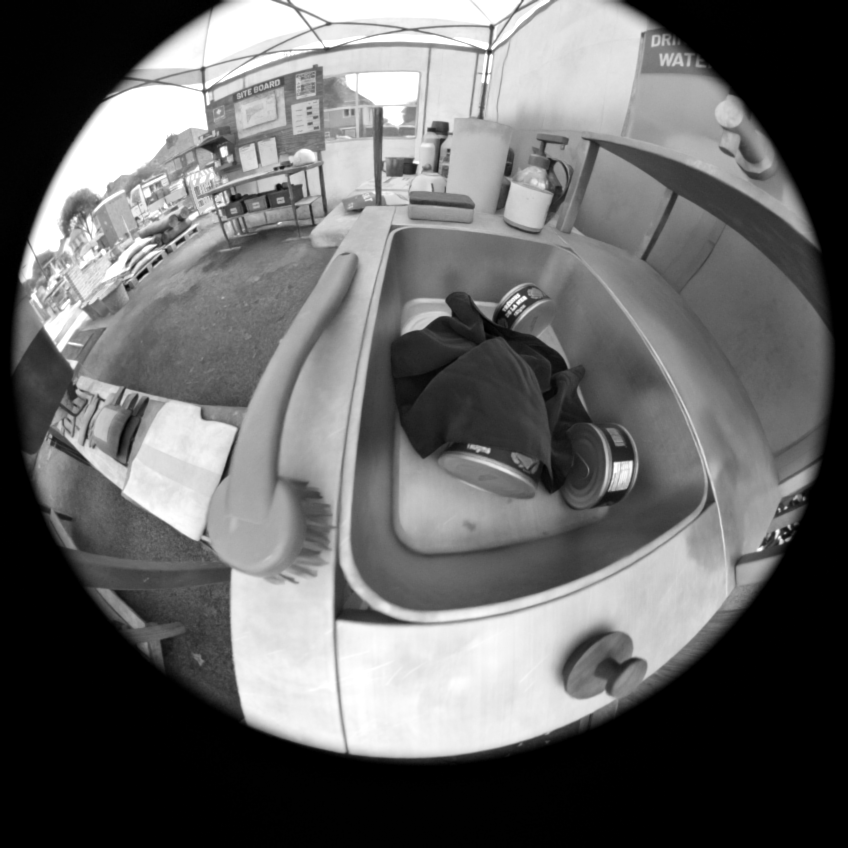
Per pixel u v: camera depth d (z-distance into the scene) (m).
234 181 1.488
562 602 0.060
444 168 0.753
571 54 0.301
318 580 0.067
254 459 0.065
